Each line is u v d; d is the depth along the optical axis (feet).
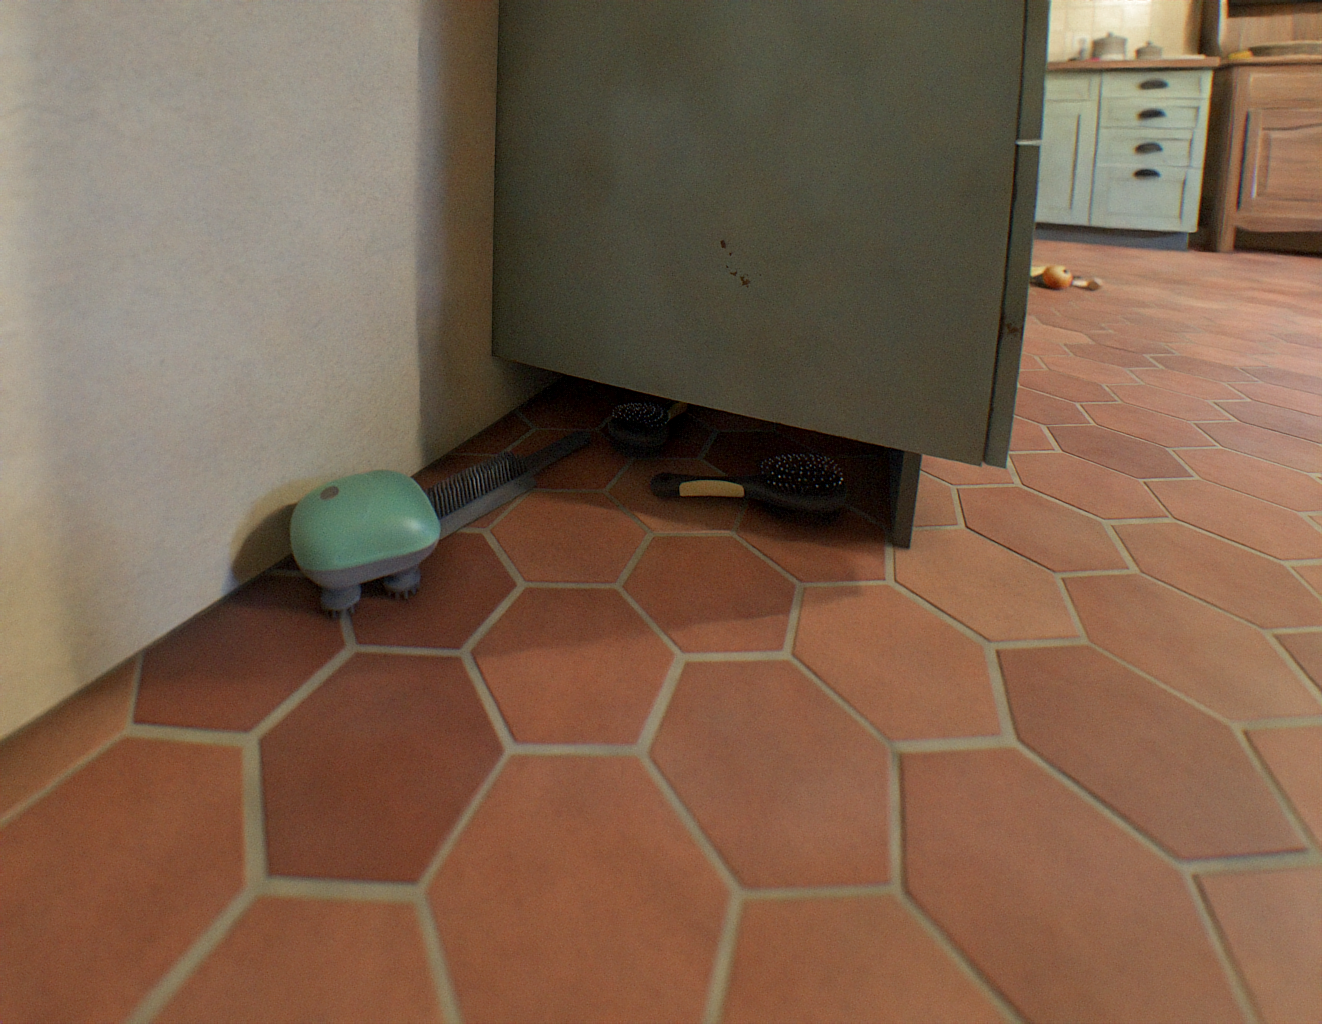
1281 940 0.772
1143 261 7.157
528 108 2.342
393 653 1.314
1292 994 0.715
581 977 0.755
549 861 0.900
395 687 1.220
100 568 1.188
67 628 1.132
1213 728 1.105
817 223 1.818
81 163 1.133
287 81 1.556
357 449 1.854
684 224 2.042
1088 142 8.454
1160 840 0.910
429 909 0.830
